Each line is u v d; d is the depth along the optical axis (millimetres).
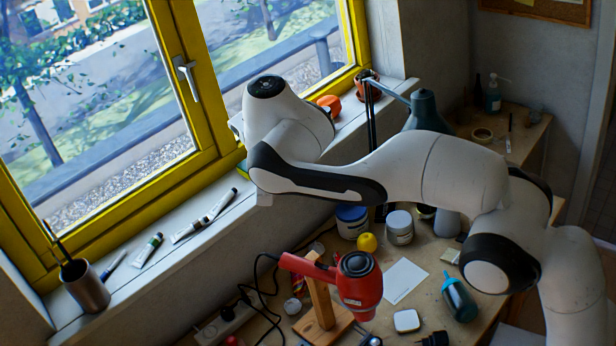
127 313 1071
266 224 1334
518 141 1654
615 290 1667
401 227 1303
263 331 1179
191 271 1183
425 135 640
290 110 775
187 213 1240
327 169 683
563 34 1560
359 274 818
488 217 588
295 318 1197
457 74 1917
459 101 1846
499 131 1737
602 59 1461
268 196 909
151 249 1119
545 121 1717
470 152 588
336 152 1465
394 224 1321
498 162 572
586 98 1604
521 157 1571
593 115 1598
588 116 1619
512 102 1911
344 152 1495
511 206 583
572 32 1525
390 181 636
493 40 1834
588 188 1774
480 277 550
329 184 672
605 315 546
